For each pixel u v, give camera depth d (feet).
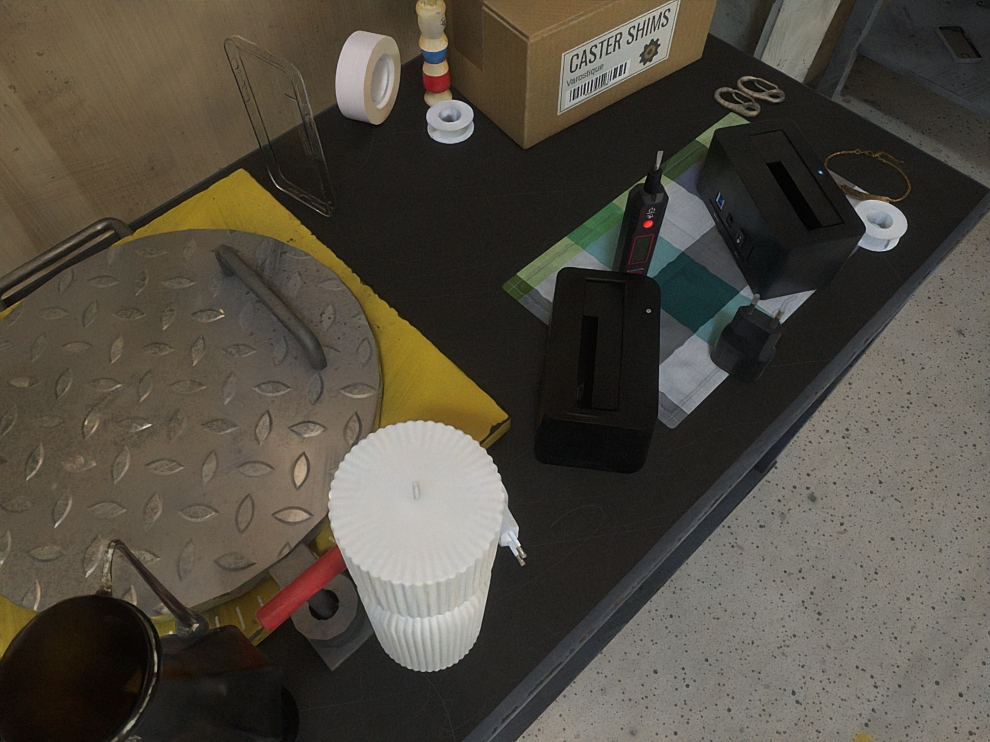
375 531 0.881
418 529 0.885
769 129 1.916
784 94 2.275
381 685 1.423
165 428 1.587
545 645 1.455
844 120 2.248
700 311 1.872
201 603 1.390
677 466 1.651
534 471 1.654
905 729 3.587
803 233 1.723
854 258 1.956
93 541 1.455
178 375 1.659
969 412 4.512
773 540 4.120
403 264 1.982
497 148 2.213
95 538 1.458
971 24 5.354
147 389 1.641
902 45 5.227
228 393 1.630
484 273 1.959
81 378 1.661
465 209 2.083
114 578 1.415
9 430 1.594
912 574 3.994
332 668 1.430
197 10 2.043
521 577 1.528
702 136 2.217
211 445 1.563
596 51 2.063
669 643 3.843
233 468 1.533
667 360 1.797
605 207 2.071
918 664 3.746
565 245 2.000
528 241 2.014
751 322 1.610
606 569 1.533
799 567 4.035
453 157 2.197
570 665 3.325
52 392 1.643
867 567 4.023
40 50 1.816
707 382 1.761
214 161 2.428
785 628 3.865
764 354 1.655
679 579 4.020
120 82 2.022
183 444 1.566
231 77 2.264
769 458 3.653
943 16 5.411
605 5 1.953
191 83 2.180
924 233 1.998
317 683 1.427
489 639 1.464
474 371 1.798
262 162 2.209
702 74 2.379
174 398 1.627
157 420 1.598
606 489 1.627
